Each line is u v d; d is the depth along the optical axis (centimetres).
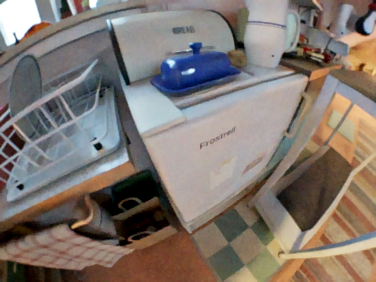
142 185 94.1
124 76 25.6
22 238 10.9
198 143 19.0
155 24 25.0
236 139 24.5
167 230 62.6
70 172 17.3
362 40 137.5
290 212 61.3
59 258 18.6
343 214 59.3
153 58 26.9
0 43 18.7
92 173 17.2
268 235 67.5
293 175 80.6
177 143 16.8
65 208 70.0
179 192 26.0
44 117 30.1
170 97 20.4
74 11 24.9
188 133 16.7
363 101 14.4
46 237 12.6
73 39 29.1
